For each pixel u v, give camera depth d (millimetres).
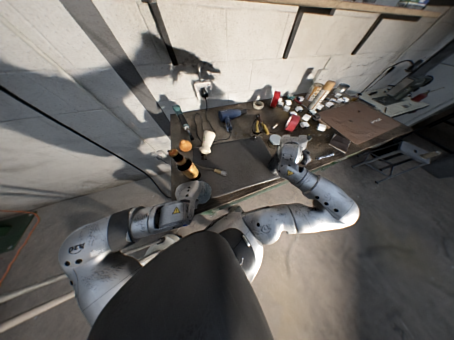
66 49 434
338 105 987
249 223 242
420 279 974
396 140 1629
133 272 182
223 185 501
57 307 797
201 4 458
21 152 674
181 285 64
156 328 52
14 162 707
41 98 518
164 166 1327
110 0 385
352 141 713
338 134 752
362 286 932
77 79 509
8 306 789
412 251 1088
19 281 859
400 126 843
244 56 668
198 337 51
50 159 772
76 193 1170
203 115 805
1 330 259
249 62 704
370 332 799
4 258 927
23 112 535
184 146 556
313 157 624
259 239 221
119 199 1237
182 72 625
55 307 796
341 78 1136
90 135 732
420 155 1162
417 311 867
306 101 1002
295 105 951
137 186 1331
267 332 71
